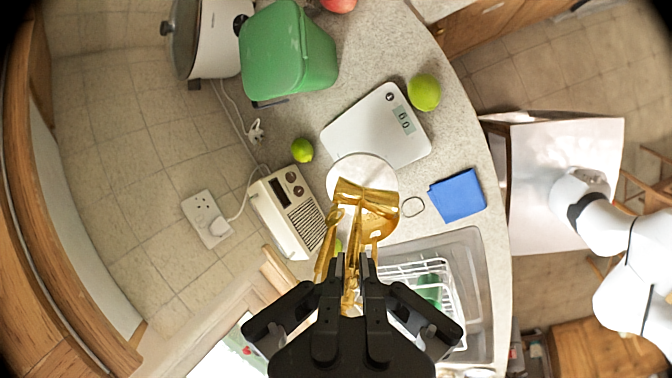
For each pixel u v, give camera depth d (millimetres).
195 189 418
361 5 245
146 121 324
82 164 180
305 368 64
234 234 477
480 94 804
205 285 370
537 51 496
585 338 687
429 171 366
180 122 410
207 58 302
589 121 201
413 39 249
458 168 333
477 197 328
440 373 738
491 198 323
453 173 343
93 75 177
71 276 60
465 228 379
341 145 411
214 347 431
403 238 479
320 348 68
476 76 764
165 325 260
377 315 89
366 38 282
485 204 327
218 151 499
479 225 362
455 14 272
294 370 63
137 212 284
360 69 322
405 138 340
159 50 347
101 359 55
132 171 287
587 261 725
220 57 327
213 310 367
